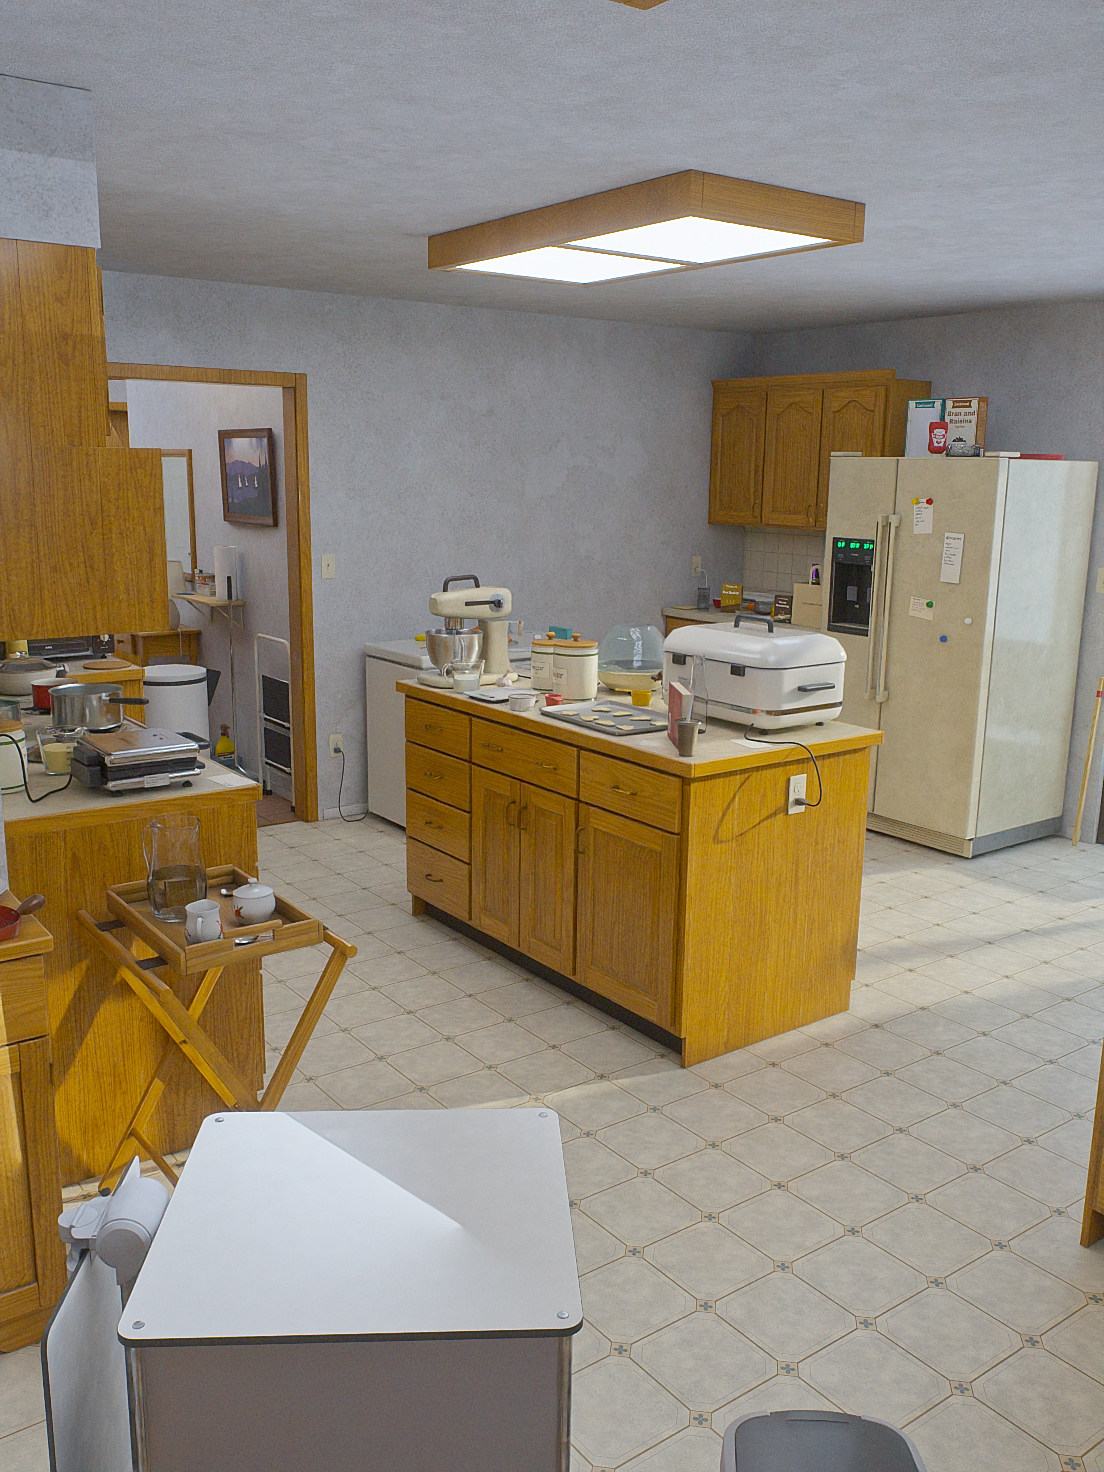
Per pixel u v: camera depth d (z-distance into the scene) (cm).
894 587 572.2
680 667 399.6
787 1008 388.7
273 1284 129.3
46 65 246.8
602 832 379.4
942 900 512.9
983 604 536.1
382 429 598.3
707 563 737.0
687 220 343.2
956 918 492.4
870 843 589.9
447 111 275.2
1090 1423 231.7
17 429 266.2
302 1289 128.6
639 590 710.1
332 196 364.6
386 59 240.4
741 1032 378.0
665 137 294.5
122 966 288.7
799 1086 356.7
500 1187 147.2
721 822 356.7
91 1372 140.0
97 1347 142.2
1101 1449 225.5
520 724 405.2
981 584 535.8
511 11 214.1
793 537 718.7
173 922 277.0
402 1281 130.1
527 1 209.4
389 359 594.0
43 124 258.8
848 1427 162.5
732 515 711.7
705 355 707.8
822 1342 252.2
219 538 686.9
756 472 693.2
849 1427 162.5
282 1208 142.5
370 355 587.9
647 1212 295.4
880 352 657.3
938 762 564.0
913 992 422.0
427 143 302.9
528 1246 136.2
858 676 594.8
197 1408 125.2
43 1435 225.5
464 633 469.3
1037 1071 367.5
